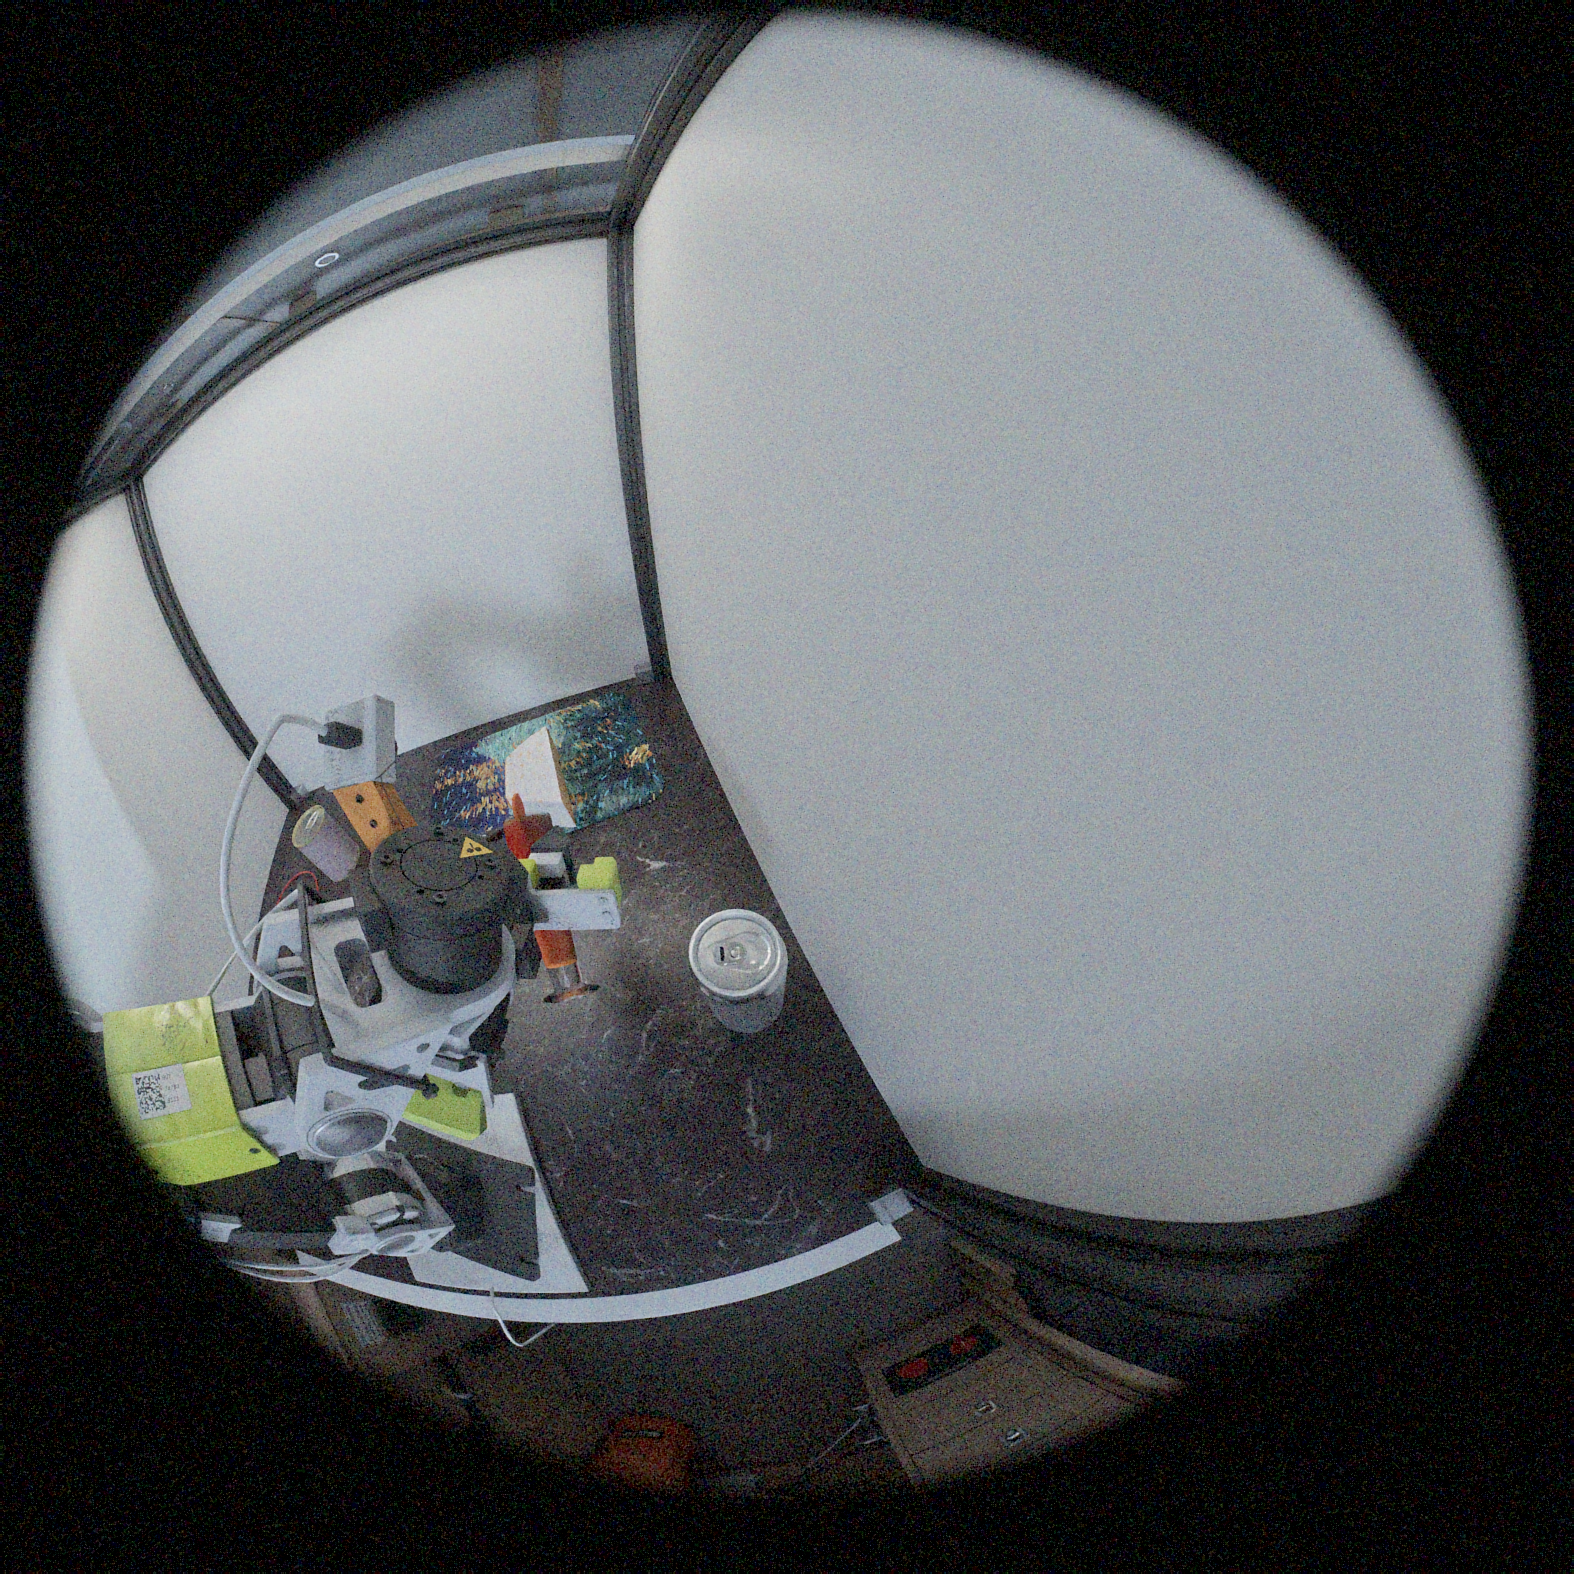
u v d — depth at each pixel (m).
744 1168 0.253
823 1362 0.284
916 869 0.164
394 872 0.109
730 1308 0.434
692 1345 0.322
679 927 0.419
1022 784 0.101
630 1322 0.357
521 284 0.233
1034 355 0.051
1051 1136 0.103
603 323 0.321
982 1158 0.155
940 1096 0.191
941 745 0.130
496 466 0.396
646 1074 0.310
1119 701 0.069
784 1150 0.266
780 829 0.342
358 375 0.201
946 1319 0.340
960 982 0.151
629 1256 0.177
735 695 0.351
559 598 0.567
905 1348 0.271
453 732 0.616
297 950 0.092
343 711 0.120
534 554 0.505
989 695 0.104
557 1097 0.281
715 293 0.147
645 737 0.616
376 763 0.122
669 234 0.158
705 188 0.095
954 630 0.109
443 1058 0.106
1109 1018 0.081
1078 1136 0.089
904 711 0.143
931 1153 0.225
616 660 0.682
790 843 0.327
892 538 0.119
